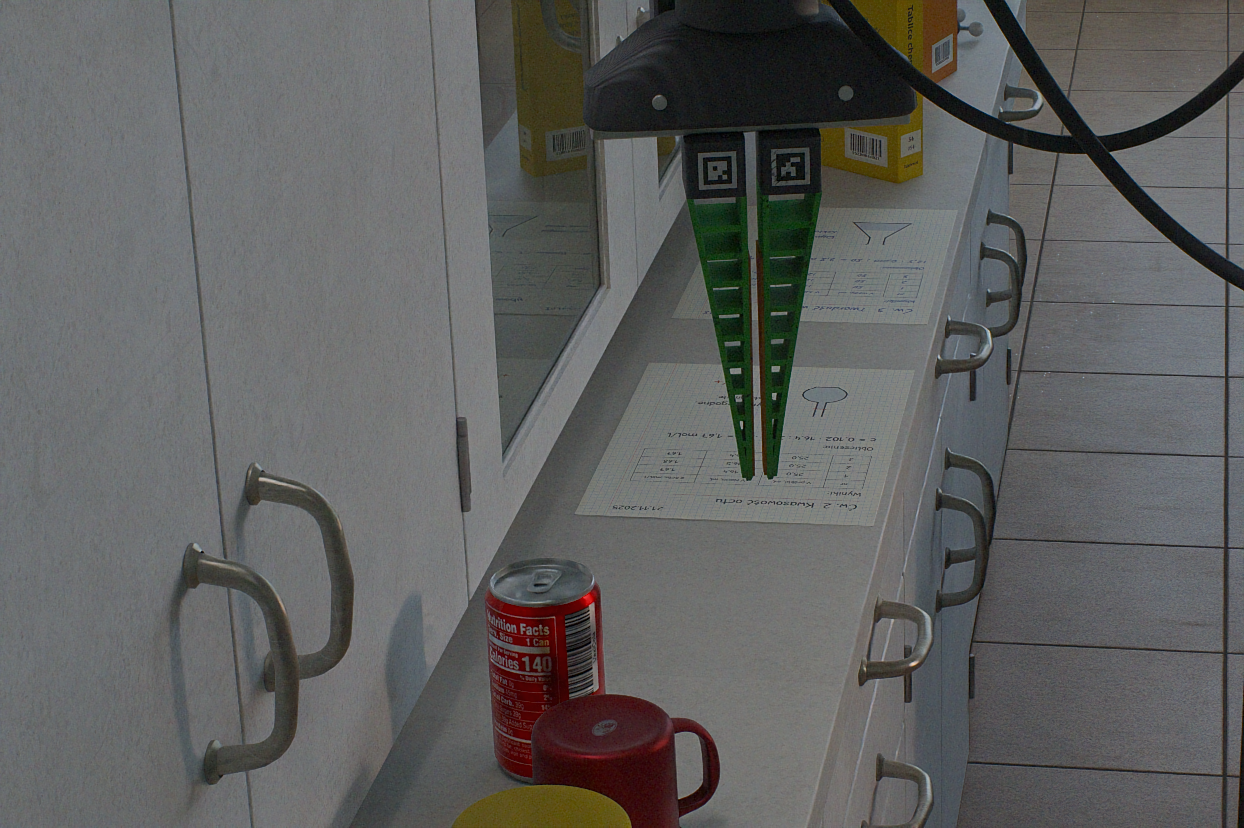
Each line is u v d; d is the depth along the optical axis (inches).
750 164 112.03
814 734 70.16
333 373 61.28
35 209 45.27
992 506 107.68
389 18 64.61
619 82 44.05
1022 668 138.31
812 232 45.14
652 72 43.96
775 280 45.48
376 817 67.35
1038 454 161.69
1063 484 157.80
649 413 89.20
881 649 86.93
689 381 91.50
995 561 149.26
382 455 65.21
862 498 82.72
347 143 61.74
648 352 94.05
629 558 79.74
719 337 45.86
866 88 44.19
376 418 64.63
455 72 70.47
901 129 108.42
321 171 59.98
